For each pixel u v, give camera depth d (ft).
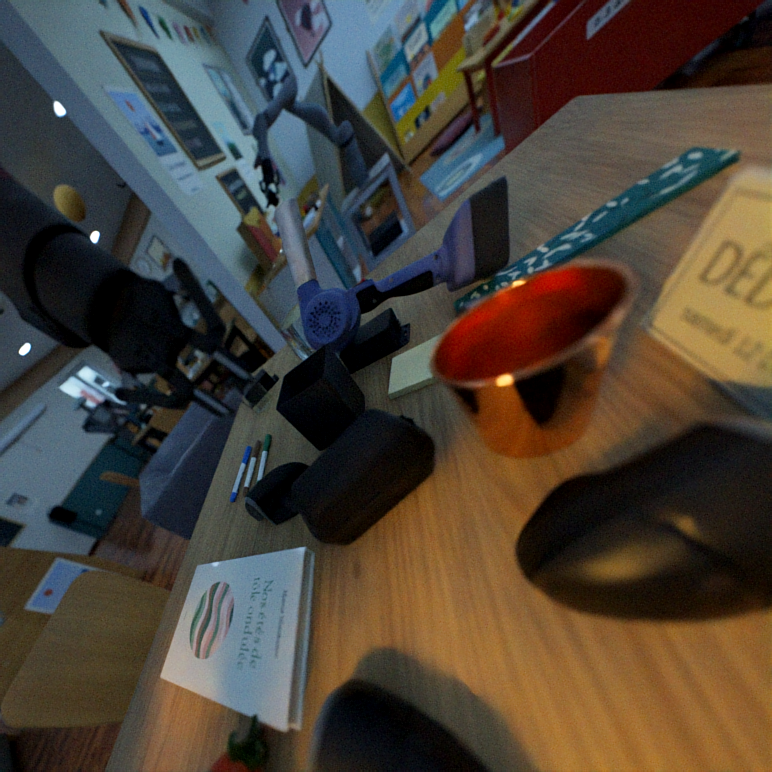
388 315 1.245
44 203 0.660
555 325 0.570
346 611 0.780
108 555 13.865
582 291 0.494
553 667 0.465
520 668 0.491
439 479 0.789
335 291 1.213
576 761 0.404
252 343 8.300
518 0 6.491
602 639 0.444
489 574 0.593
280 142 12.653
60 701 2.283
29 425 17.044
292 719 0.699
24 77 6.643
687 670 0.381
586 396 0.499
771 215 0.407
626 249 0.752
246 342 8.156
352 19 9.999
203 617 1.142
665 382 0.553
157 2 7.434
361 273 9.137
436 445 0.855
